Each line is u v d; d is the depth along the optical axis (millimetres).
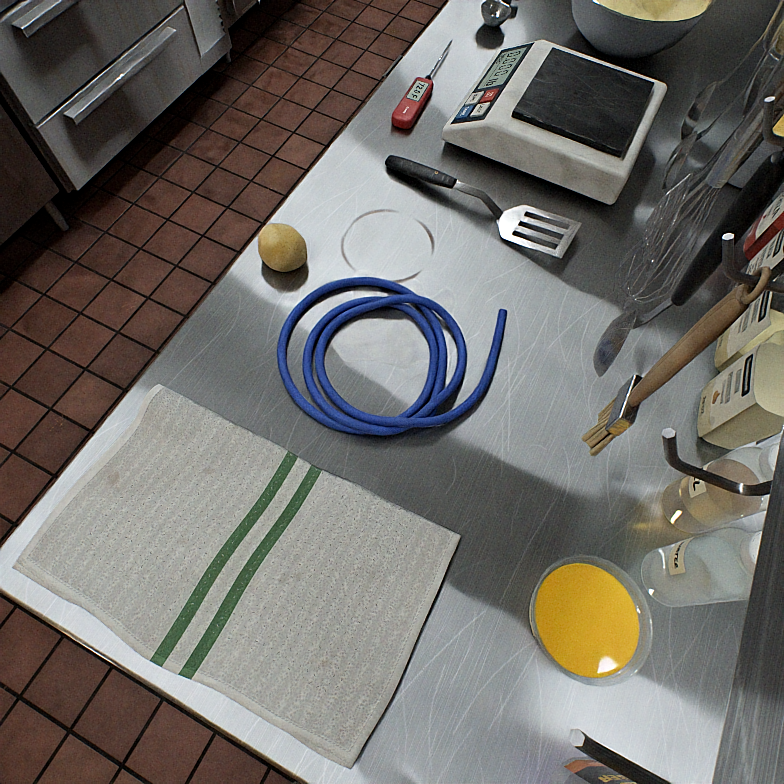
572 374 671
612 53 919
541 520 590
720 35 992
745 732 106
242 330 677
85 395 1611
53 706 1268
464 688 517
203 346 665
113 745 1241
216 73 2262
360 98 2234
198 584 541
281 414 631
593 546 580
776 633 110
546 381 665
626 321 478
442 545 568
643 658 535
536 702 515
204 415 618
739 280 260
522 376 666
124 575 541
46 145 1596
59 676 1295
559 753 498
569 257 751
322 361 651
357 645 523
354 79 2284
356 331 684
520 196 796
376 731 499
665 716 514
